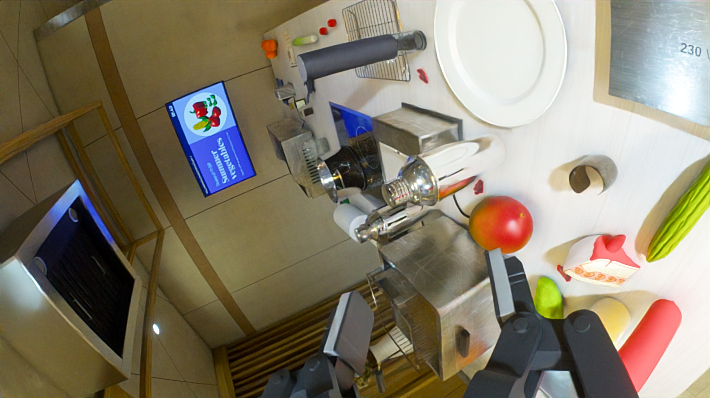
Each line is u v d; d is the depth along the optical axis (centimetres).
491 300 64.1
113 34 146.4
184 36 174.1
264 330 311.5
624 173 33.9
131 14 147.2
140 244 198.7
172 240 230.0
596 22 28.4
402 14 61.9
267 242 275.9
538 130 45.2
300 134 173.9
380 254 74.9
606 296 43.1
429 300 58.9
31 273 54.7
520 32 38.7
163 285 239.7
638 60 24.2
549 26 33.1
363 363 13.3
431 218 91.6
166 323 219.3
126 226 191.2
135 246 195.1
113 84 161.2
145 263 223.9
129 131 180.8
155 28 160.9
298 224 284.0
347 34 84.4
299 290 316.4
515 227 49.6
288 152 174.3
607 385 5.6
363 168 125.6
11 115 89.7
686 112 21.4
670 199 28.4
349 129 121.5
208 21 177.8
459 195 73.7
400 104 80.3
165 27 164.3
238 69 204.0
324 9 95.0
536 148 47.2
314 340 291.5
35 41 112.7
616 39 25.4
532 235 55.9
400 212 77.9
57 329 63.1
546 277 54.7
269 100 225.6
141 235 214.1
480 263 64.2
